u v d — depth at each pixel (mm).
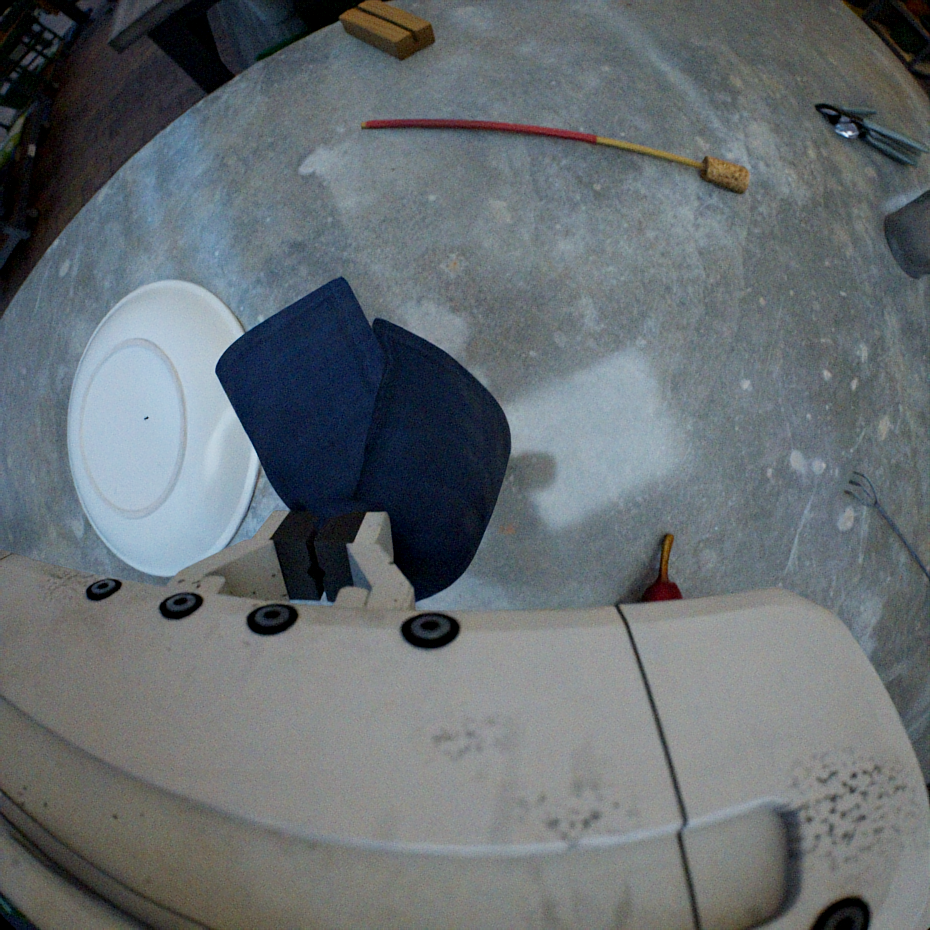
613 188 273
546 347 287
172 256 301
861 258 257
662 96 261
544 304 285
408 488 121
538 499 295
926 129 213
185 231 298
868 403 269
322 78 279
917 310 254
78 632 51
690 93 258
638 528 292
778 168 258
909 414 264
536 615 63
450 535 132
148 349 280
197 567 84
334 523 106
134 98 1082
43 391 324
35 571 62
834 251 260
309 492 109
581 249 280
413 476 121
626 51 258
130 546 302
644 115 264
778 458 280
